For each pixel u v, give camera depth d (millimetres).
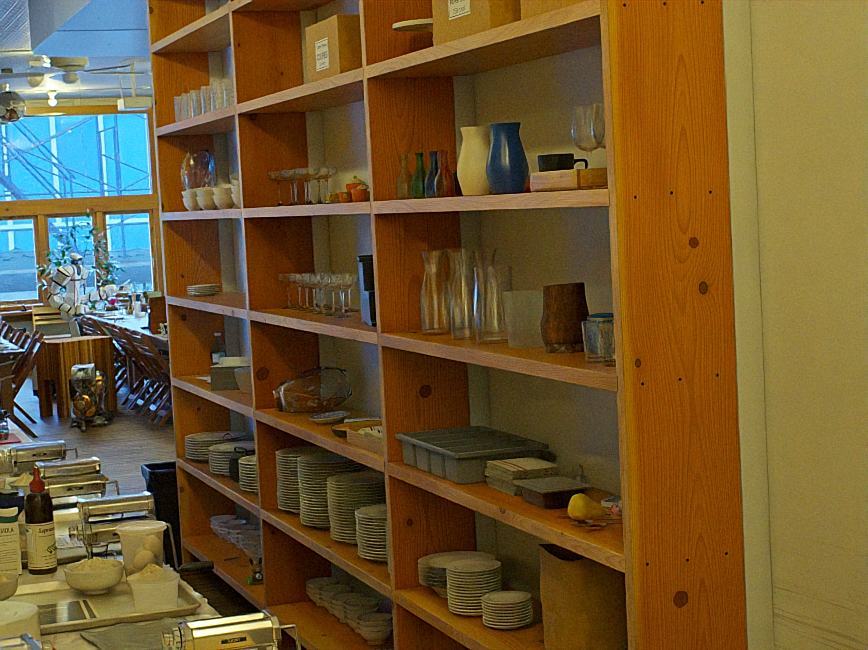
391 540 5380
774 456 3857
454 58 4687
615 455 4631
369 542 5775
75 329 17298
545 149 4917
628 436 3757
